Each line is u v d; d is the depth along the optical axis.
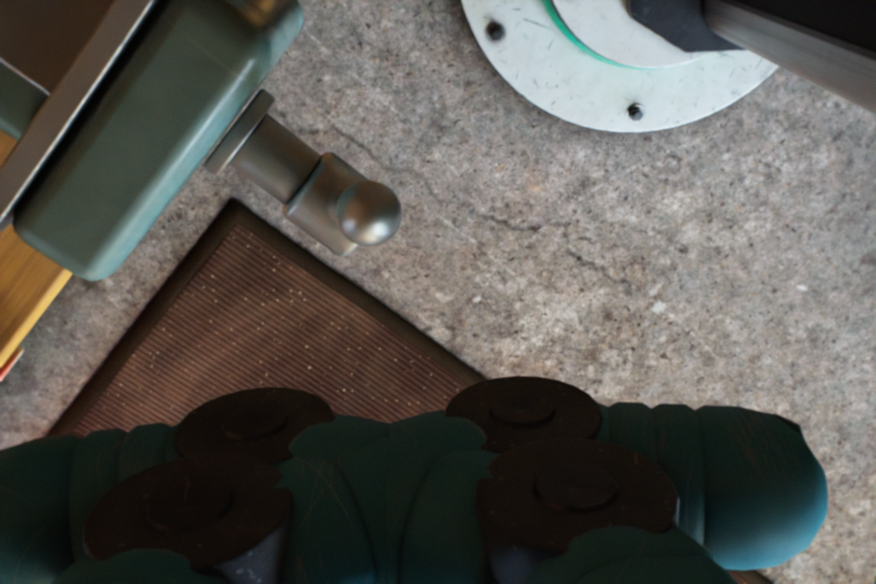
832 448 1.563
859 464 1.576
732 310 1.462
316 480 0.088
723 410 0.100
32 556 0.092
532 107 1.331
